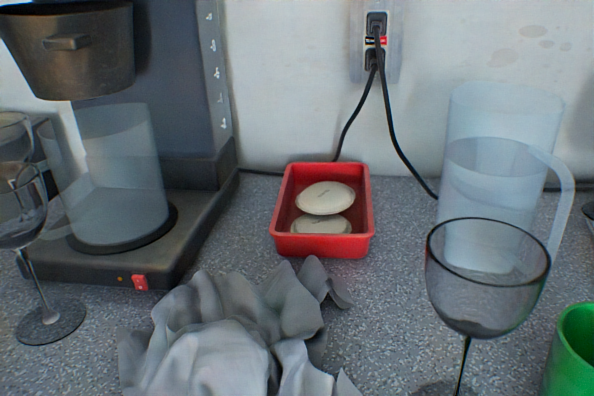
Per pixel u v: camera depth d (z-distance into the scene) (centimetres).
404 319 45.8
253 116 72.7
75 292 50.5
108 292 50.4
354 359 41.5
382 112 69.6
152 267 47.9
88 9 48.4
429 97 67.5
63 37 36.3
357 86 68.1
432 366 40.7
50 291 50.7
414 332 44.2
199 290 43.9
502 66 63.9
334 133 72.3
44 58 39.9
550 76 63.7
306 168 69.9
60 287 51.3
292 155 75.3
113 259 49.0
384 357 41.6
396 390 38.6
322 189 61.9
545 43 61.6
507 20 60.8
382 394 38.3
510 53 62.9
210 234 60.0
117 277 48.9
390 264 53.6
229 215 64.2
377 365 40.9
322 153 74.4
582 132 67.0
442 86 66.4
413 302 47.9
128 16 43.4
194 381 31.9
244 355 32.8
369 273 52.2
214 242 58.4
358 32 59.7
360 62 61.6
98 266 48.7
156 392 32.6
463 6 60.7
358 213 63.3
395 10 57.8
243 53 67.9
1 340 44.5
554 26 60.4
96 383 39.8
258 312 43.6
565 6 59.0
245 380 32.1
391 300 48.2
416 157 72.5
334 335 44.1
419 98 67.7
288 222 61.5
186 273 53.0
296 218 62.5
